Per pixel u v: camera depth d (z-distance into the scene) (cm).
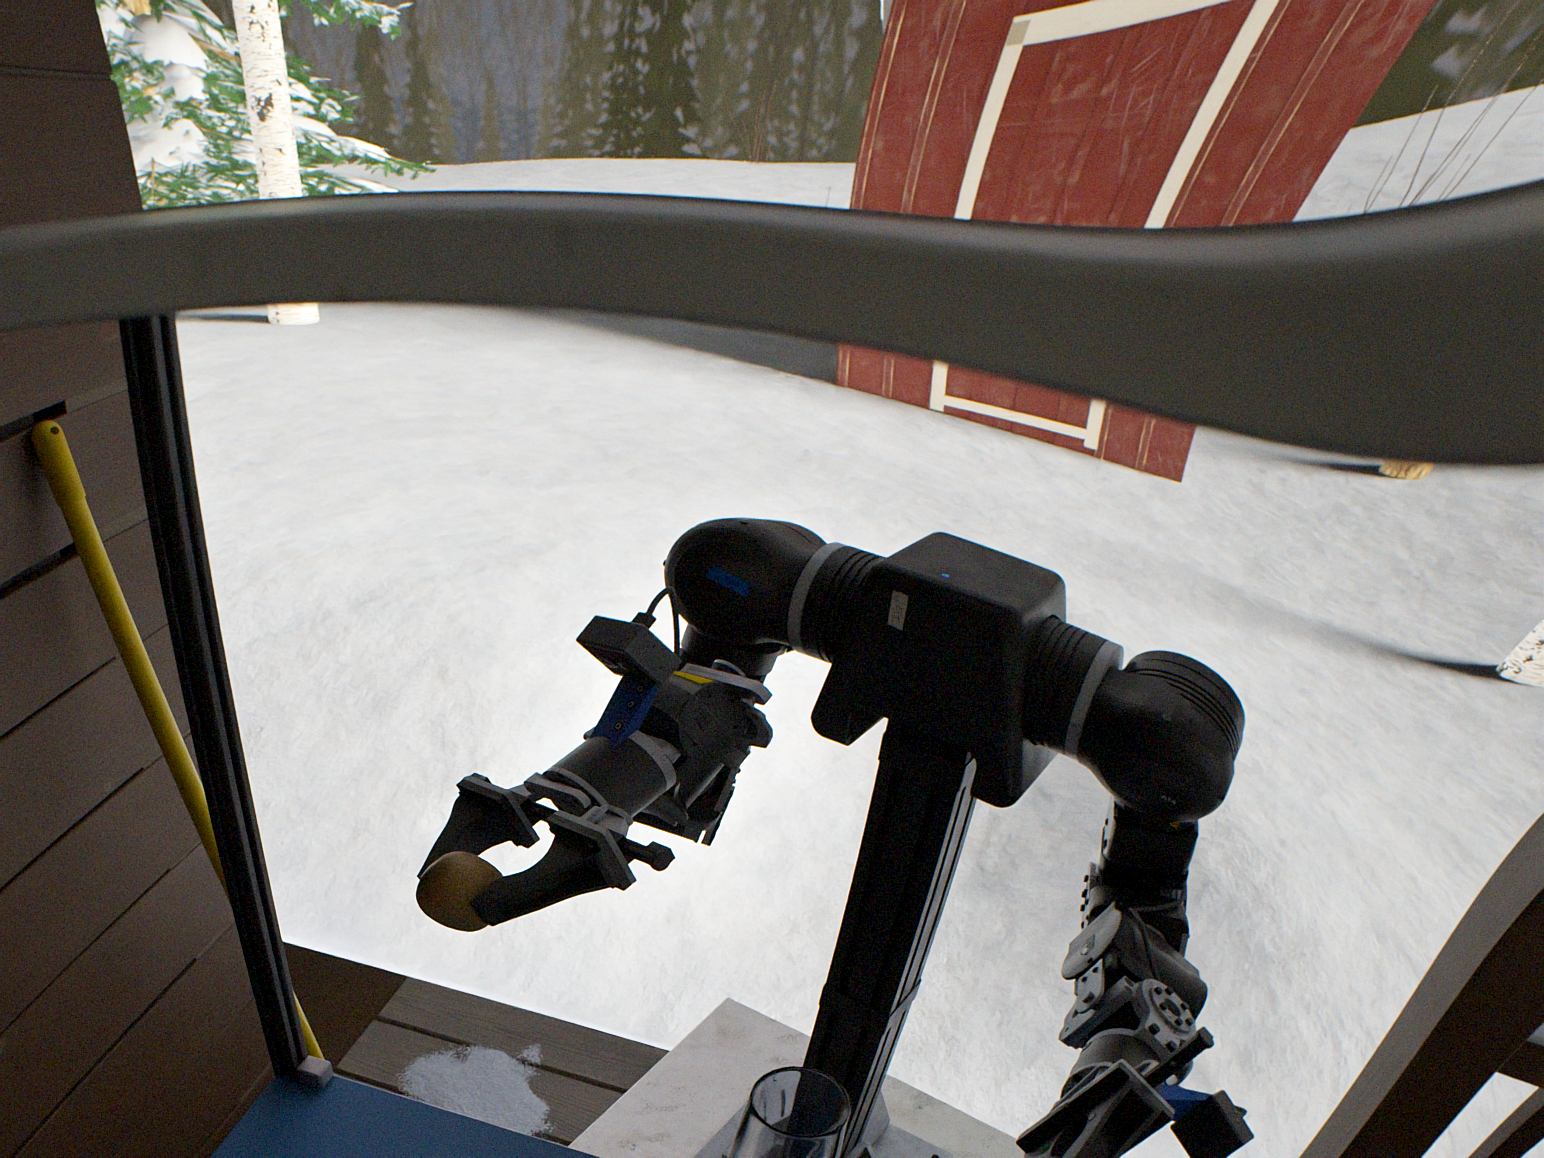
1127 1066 59.2
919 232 9.5
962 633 66.3
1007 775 72.0
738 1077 137.5
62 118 70.7
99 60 71.7
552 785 70.4
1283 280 7.9
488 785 72.9
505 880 68.5
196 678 64.3
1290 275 7.9
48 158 71.1
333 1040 206.7
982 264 8.7
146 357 46.3
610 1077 198.9
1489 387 8.0
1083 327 8.8
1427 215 9.2
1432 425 8.2
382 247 11.0
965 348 9.6
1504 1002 77.1
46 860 118.8
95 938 131.6
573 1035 205.2
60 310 13.0
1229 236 9.7
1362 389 8.2
